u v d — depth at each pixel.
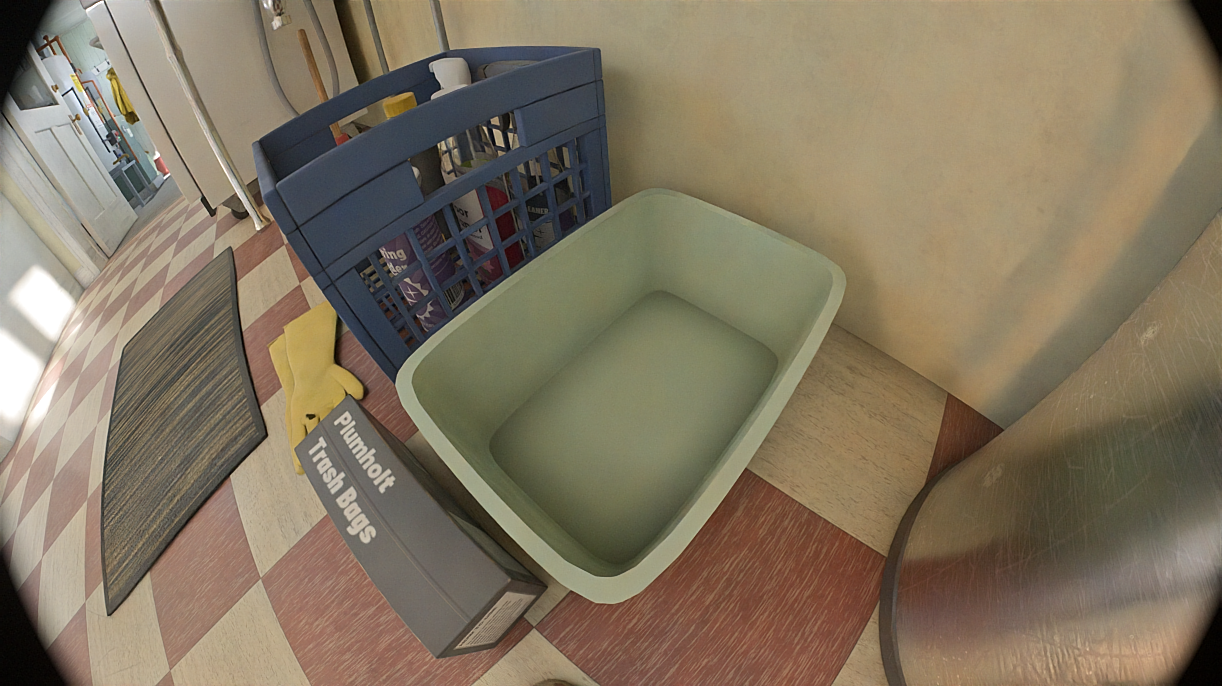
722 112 0.370
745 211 0.437
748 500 0.318
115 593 0.166
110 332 0.545
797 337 0.372
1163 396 0.059
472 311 0.302
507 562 0.238
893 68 0.225
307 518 0.302
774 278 0.372
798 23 0.253
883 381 0.385
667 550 0.184
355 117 0.921
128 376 0.423
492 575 0.197
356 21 0.737
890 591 0.229
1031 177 0.188
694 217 0.398
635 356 0.423
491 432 0.368
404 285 0.388
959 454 0.314
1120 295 0.158
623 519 0.312
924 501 0.267
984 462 0.204
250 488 0.315
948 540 0.192
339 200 0.222
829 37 0.244
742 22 0.285
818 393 0.383
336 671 0.205
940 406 0.355
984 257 0.259
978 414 0.340
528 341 0.364
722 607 0.259
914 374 0.386
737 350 0.422
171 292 0.618
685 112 0.400
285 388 0.410
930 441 0.330
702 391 0.391
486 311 0.309
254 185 1.006
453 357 0.299
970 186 0.236
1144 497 0.056
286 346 0.444
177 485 0.294
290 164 0.372
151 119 0.419
